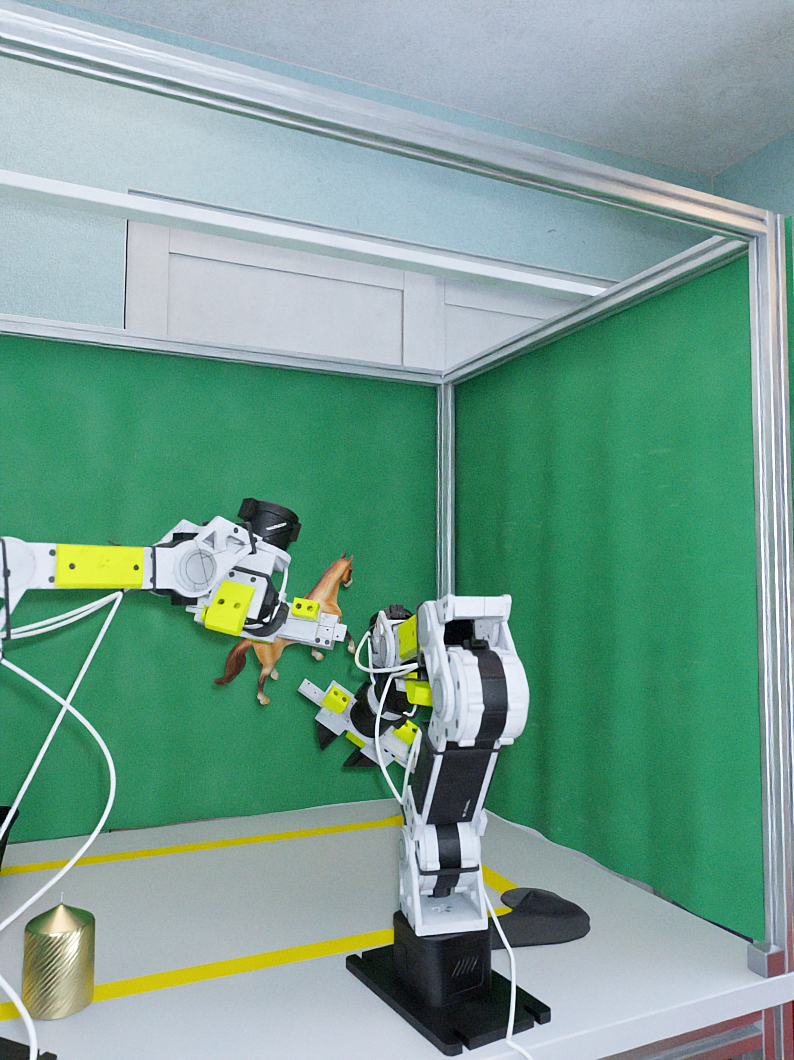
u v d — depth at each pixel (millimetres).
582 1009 833
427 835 854
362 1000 849
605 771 1260
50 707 1389
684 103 2141
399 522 1689
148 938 993
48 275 1730
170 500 1497
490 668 742
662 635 1162
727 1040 885
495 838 1390
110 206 971
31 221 1722
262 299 1947
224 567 851
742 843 1018
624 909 1090
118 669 1448
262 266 1944
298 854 1303
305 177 1978
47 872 1216
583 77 2033
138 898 1119
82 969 828
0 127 1709
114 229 1790
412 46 1919
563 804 1354
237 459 1560
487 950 850
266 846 1341
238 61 1928
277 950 963
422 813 840
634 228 2384
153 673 1466
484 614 773
